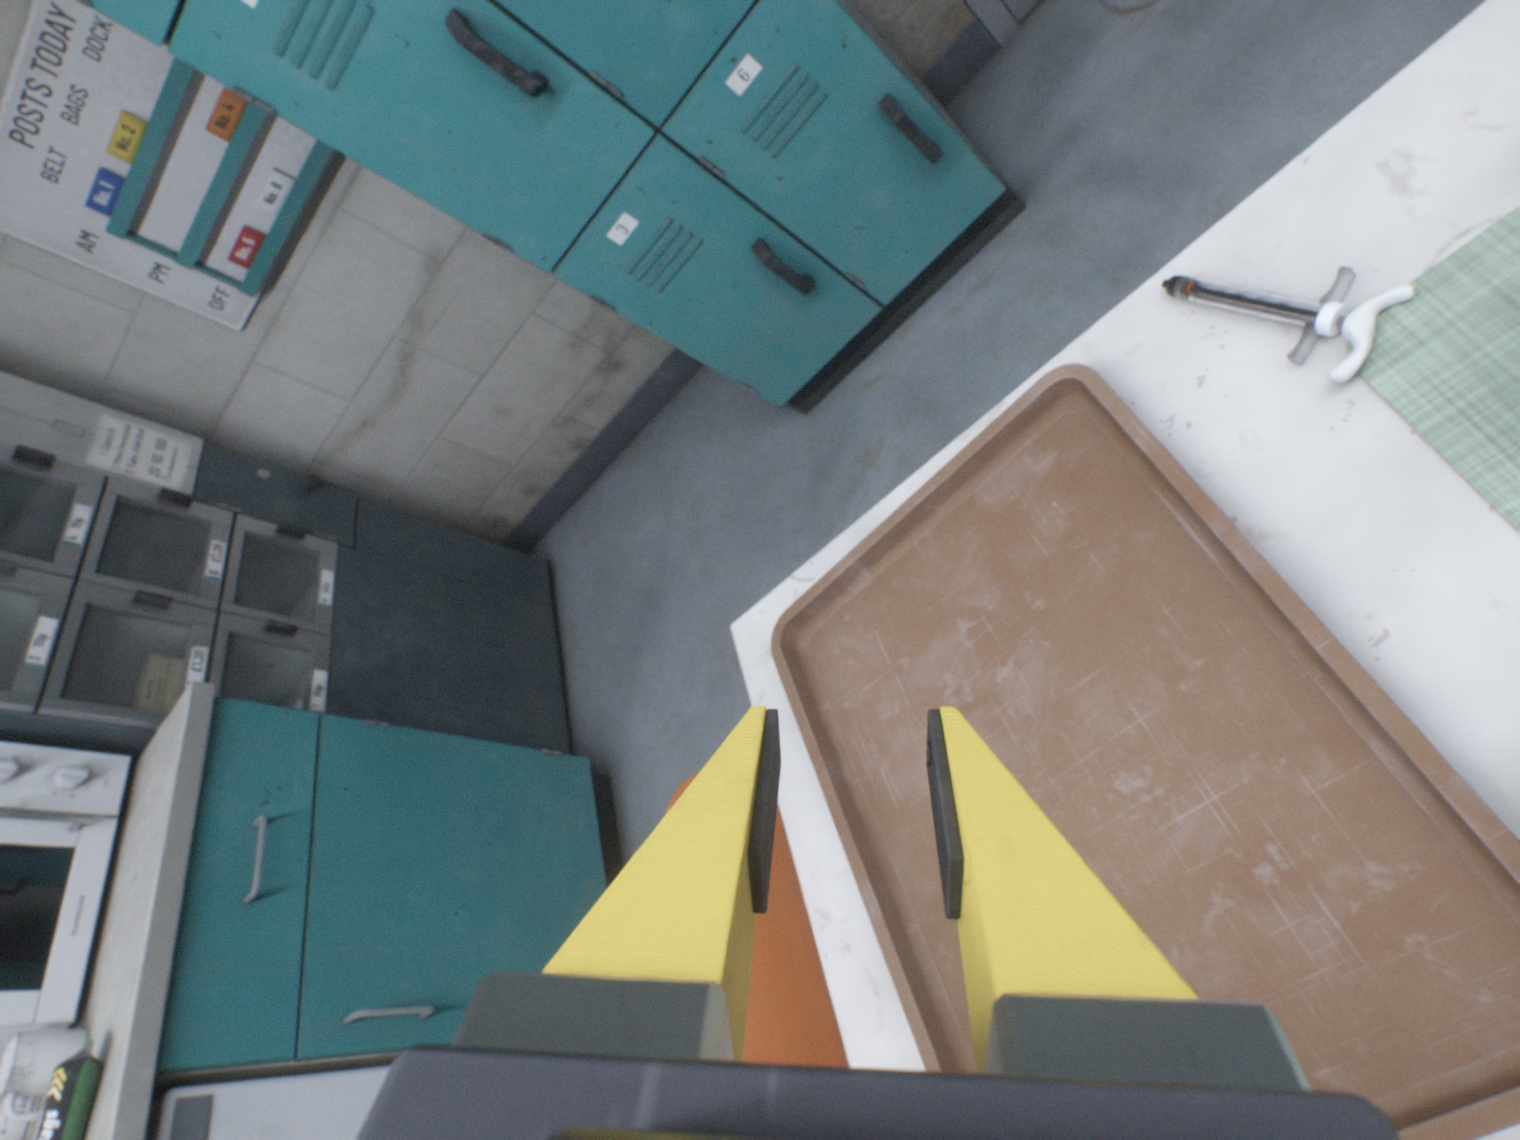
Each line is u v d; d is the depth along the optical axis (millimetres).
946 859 113
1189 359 506
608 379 2199
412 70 1143
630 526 2264
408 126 1196
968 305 1634
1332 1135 57
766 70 1254
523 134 1242
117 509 1752
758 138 1330
